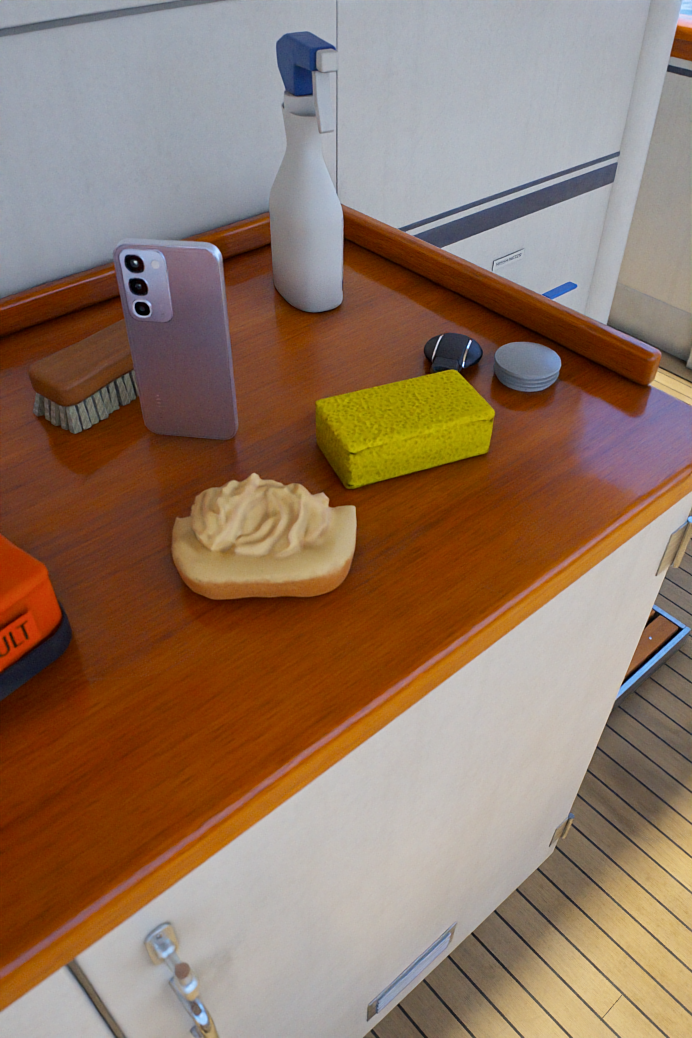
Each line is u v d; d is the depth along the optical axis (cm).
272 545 52.4
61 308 81.0
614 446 66.2
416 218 111.0
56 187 76.4
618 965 119.4
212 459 64.8
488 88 106.9
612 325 260.6
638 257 243.1
